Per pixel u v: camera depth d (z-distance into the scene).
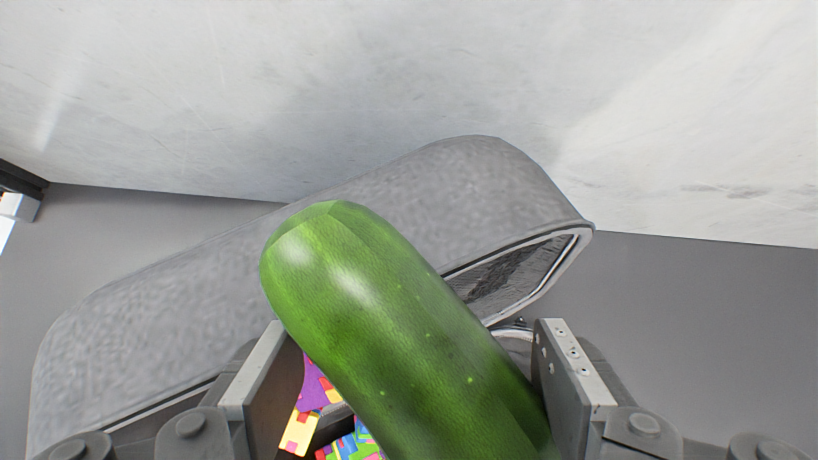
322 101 0.313
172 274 0.194
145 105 0.353
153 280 0.195
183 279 0.191
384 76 0.276
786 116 0.264
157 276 0.197
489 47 0.240
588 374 0.093
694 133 0.291
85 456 0.074
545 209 0.186
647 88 0.255
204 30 0.258
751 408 0.416
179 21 0.254
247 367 0.099
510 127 0.313
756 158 0.310
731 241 0.466
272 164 0.431
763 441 0.072
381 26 0.236
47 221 0.563
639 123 0.289
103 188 0.571
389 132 0.342
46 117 0.398
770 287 0.448
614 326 0.452
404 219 0.186
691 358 0.435
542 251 0.242
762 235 0.440
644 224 0.453
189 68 0.296
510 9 0.214
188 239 0.534
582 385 0.090
